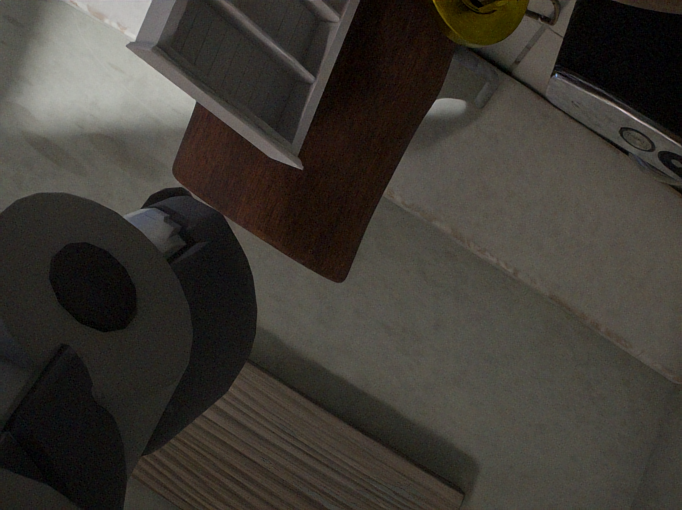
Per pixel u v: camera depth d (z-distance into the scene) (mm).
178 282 88
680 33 283
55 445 63
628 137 299
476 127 531
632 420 545
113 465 71
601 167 533
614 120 294
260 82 317
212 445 511
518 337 545
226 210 343
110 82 543
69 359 69
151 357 78
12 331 68
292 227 341
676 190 546
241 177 343
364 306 542
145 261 87
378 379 540
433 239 546
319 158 346
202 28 295
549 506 540
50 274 75
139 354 77
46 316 72
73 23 544
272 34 316
